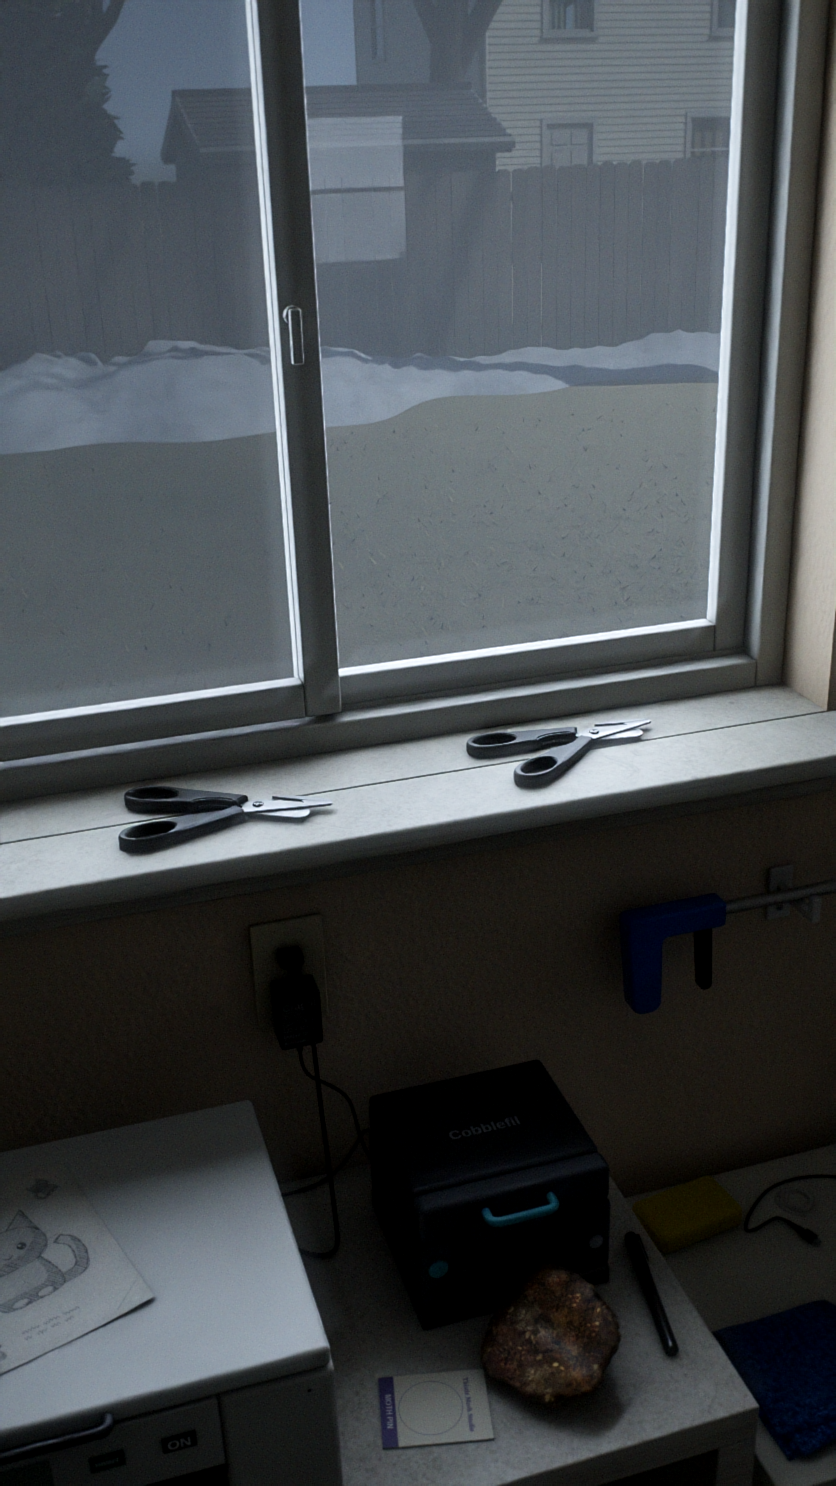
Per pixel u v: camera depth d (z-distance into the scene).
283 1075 1.364
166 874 1.133
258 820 1.209
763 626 1.436
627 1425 1.115
